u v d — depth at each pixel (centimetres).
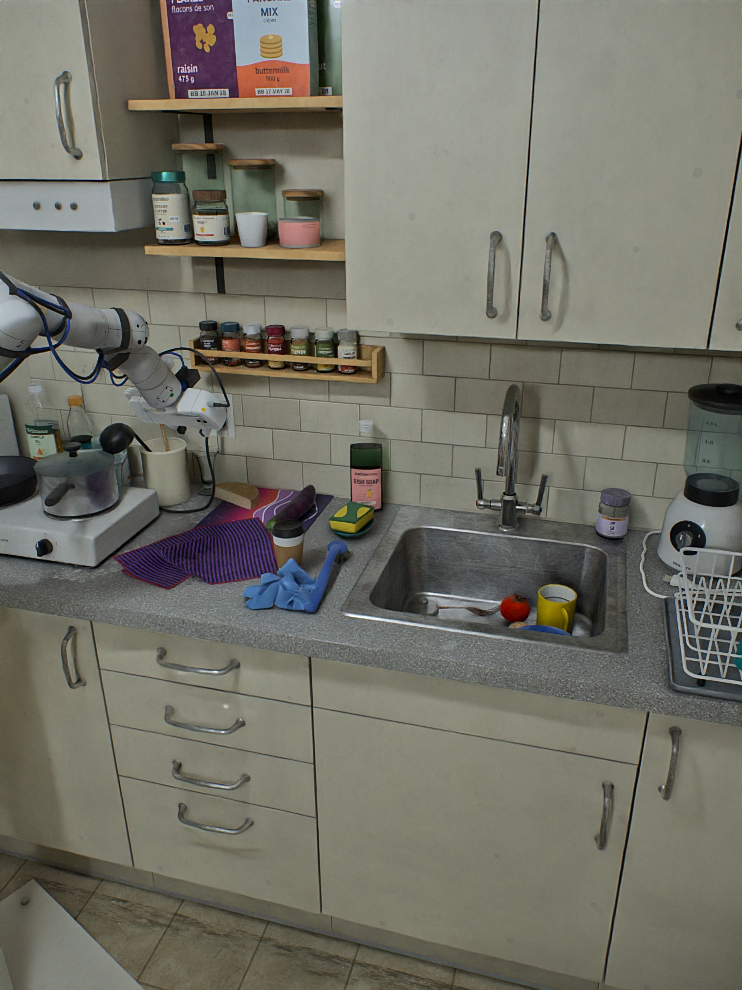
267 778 165.6
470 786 151.8
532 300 138.8
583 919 157.4
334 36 152.6
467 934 167.8
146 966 182.9
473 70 127.3
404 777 155.4
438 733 148.8
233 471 206.3
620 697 130.6
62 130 145.2
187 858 182.8
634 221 129.6
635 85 122.1
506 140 130.0
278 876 176.7
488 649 139.8
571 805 147.1
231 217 180.6
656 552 172.6
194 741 167.2
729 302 130.5
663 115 122.7
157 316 194.7
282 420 196.7
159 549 168.5
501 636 143.0
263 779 166.1
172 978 180.3
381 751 154.3
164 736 169.0
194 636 150.4
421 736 150.2
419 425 187.4
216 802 172.7
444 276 141.2
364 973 181.1
